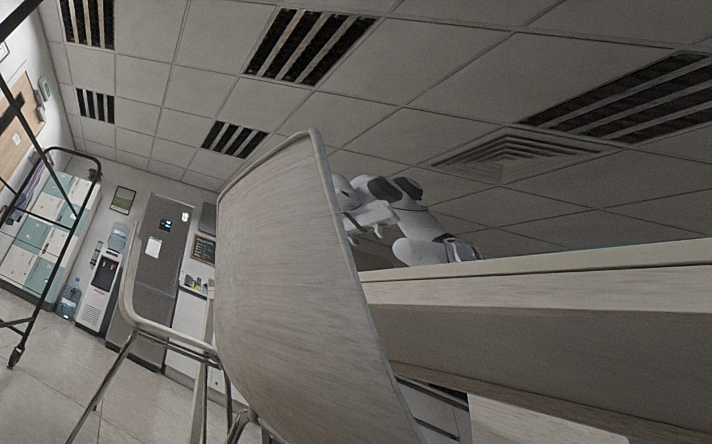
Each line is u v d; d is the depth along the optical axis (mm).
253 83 2104
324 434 240
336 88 1878
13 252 3152
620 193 1731
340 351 237
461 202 2293
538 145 1672
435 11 1345
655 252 247
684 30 1101
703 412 442
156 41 2127
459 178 2102
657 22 1110
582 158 1621
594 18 1166
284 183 375
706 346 309
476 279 367
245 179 490
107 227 3703
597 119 1466
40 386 1065
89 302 2845
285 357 284
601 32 1192
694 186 1542
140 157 3871
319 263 283
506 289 335
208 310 1340
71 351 1761
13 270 3034
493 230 2420
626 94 1333
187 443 1099
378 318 693
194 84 2346
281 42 1767
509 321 439
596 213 1907
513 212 2173
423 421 2208
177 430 1260
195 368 2320
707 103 1252
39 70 2646
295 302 292
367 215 803
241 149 2848
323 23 1583
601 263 273
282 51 1815
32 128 2865
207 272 3280
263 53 1886
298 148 374
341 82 1829
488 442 877
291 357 278
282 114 2248
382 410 202
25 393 958
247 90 2181
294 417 271
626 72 1270
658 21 1107
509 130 1666
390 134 2014
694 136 1361
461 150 1894
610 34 1186
